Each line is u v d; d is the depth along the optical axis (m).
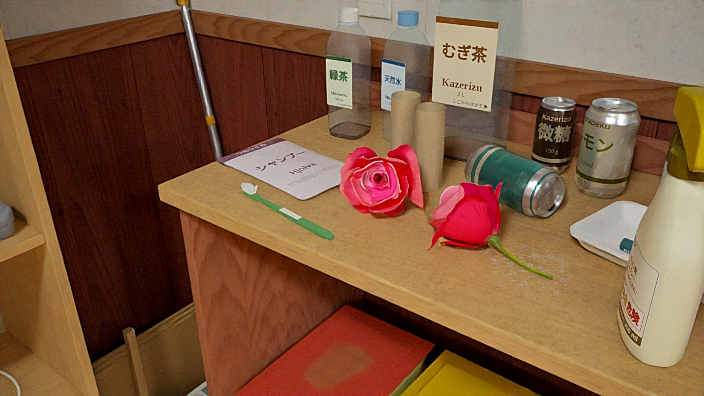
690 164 0.448
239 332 1.063
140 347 1.413
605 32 0.859
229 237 0.979
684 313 0.491
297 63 1.239
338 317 1.258
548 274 0.649
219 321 1.014
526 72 0.933
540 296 0.615
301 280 1.168
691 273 0.475
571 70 0.890
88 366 1.054
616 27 0.847
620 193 0.805
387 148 0.970
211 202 0.810
